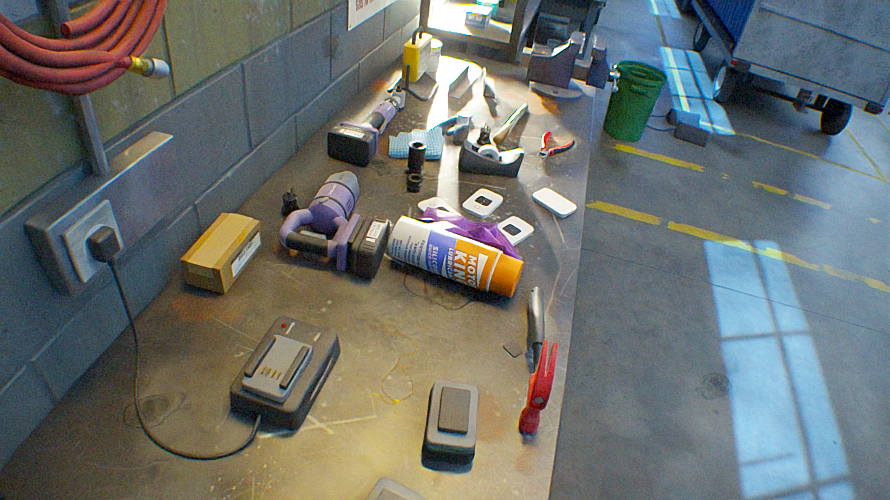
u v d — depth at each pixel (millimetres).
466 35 2011
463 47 2926
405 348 880
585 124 1639
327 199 1030
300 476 688
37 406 674
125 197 711
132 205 729
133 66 585
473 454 721
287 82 1164
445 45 2586
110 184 675
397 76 1744
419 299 970
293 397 729
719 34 4529
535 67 1746
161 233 879
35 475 622
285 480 681
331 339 816
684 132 3798
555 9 3247
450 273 979
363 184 1231
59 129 608
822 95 4284
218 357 816
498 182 1309
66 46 503
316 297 942
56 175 624
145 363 787
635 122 3528
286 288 950
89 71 525
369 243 960
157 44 737
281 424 731
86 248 648
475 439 715
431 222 1130
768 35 3819
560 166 1411
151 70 616
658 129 3877
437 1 2209
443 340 903
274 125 1164
